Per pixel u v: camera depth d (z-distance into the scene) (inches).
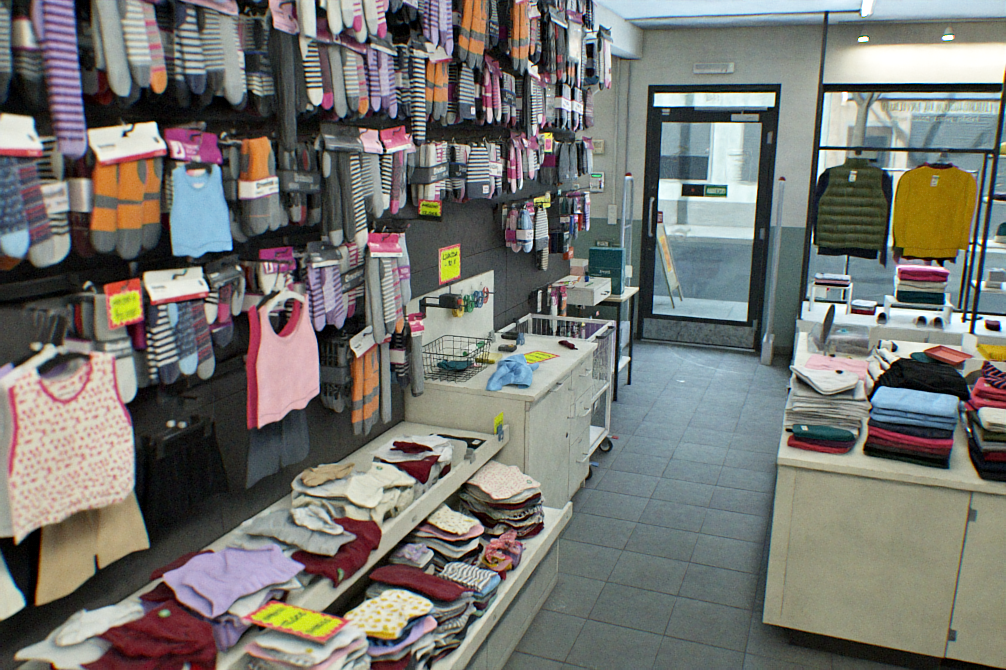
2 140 58.65
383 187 110.81
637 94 283.63
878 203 244.45
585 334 231.86
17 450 60.22
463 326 159.18
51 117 63.95
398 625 82.38
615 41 245.23
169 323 78.05
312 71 95.64
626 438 202.29
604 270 224.04
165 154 75.26
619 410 223.32
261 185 86.27
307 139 106.38
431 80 125.28
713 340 292.52
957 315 260.86
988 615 108.11
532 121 157.96
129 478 71.01
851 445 113.79
